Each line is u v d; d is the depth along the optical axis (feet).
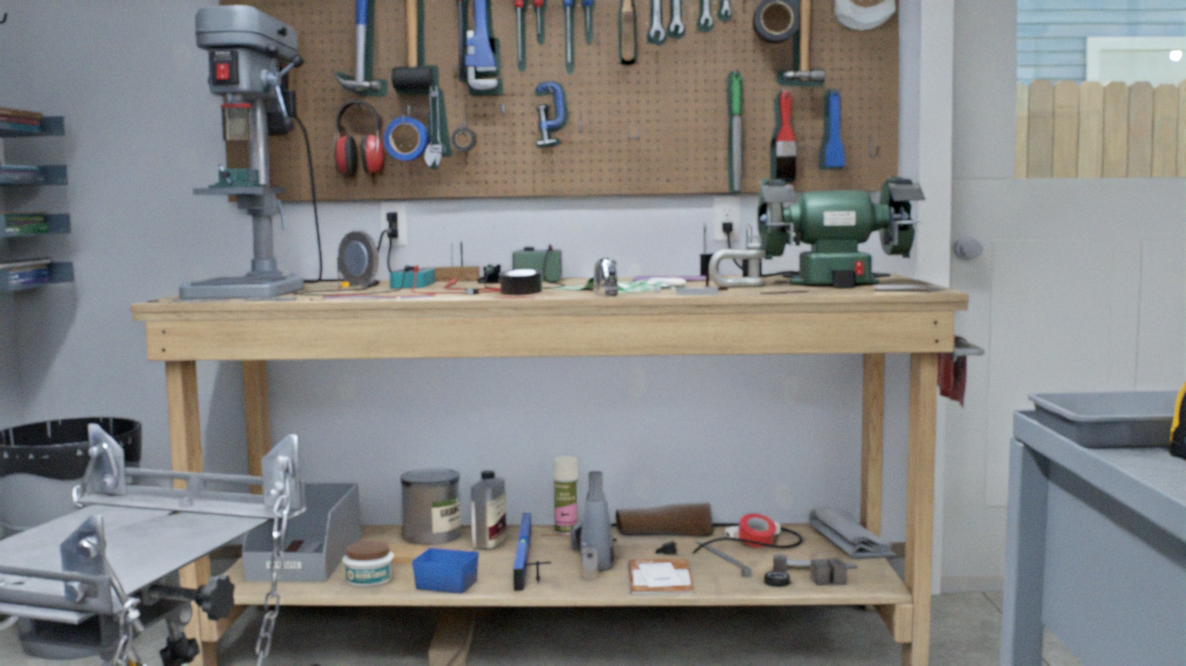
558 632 8.983
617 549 8.901
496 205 9.410
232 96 8.046
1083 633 3.319
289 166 9.380
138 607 3.774
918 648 7.729
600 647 8.663
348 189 9.365
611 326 7.399
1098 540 3.213
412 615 9.401
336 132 9.102
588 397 9.593
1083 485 3.323
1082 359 9.677
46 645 8.457
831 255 7.948
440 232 9.463
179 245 9.569
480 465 9.705
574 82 9.177
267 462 4.050
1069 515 3.432
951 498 9.897
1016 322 9.660
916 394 7.592
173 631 4.022
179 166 9.481
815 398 9.514
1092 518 3.256
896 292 7.421
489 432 9.664
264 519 3.952
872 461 9.150
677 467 9.640
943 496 9.897
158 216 9.544
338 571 8.455
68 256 9.618
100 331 9.696
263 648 8.713
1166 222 9.508
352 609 9.556
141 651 8.656
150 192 9.520
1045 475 3.615
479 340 7.447
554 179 9.285
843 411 9.518
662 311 7.372
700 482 9.649
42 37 9.382
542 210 9.404
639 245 9.408
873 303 7.309
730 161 9.206
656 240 9.397
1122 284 9.592
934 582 9.632
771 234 7.945
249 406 9.306
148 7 9.317
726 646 8.633
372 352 7.487
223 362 9.685
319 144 9.327
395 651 8.637
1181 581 2.711
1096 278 9.582
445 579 7.946
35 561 3.489
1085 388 9.709
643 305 7.367
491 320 7.426
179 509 4.061
